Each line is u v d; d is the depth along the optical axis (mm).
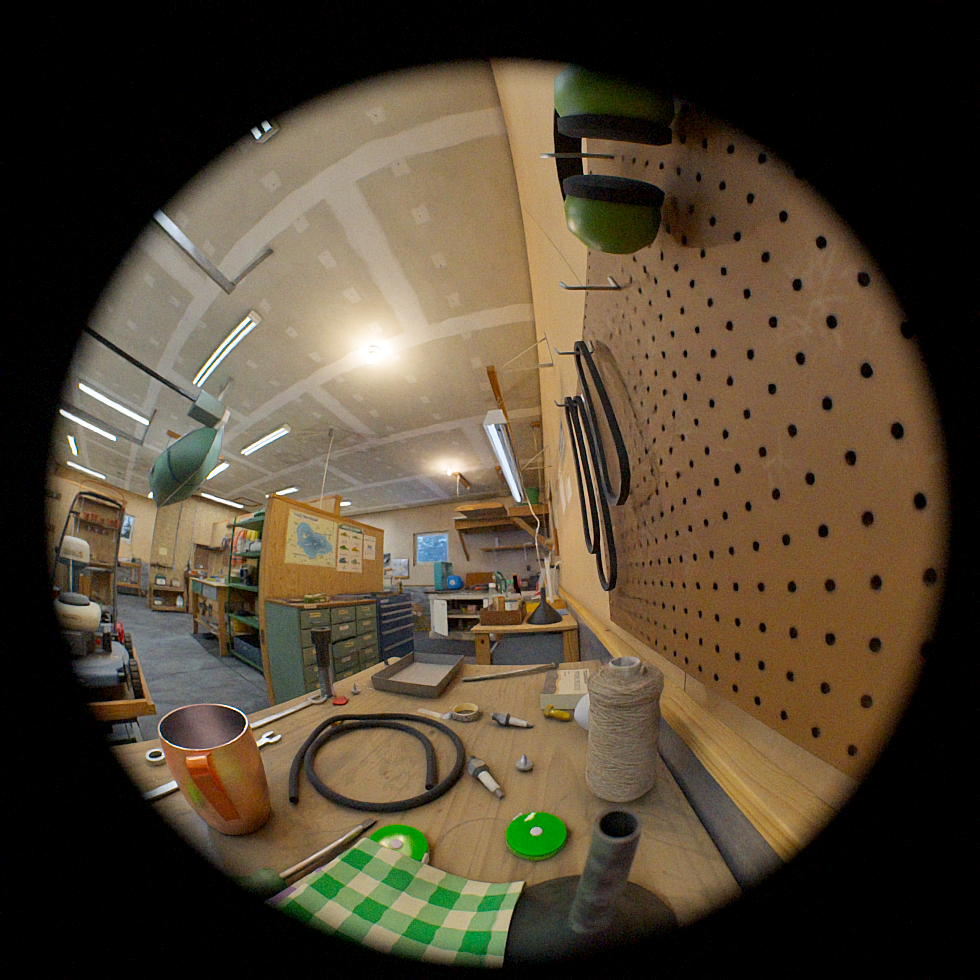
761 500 95
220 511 4050
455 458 3517
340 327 1275
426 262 968
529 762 196
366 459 3266
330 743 200
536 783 166
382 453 3162
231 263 476
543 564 4870
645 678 153
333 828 76
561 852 75
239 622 2022
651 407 221
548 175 246
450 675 468
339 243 708
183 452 1316
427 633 4474
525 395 2285
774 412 75
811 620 54
